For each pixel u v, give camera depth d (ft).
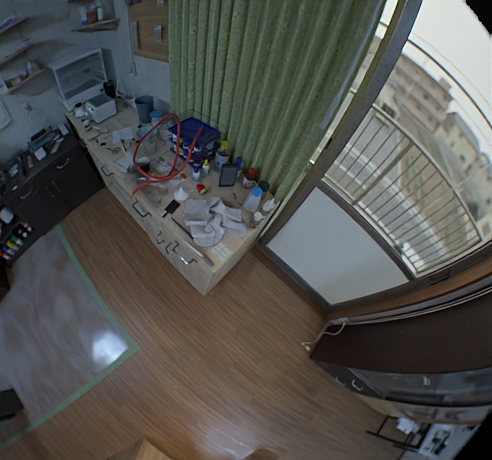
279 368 3.678
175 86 2.696
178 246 2.659
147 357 3.640
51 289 4.034
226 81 2.048
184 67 2.307
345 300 3.666
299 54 1.325
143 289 4.384
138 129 3.286
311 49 1.144
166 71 2.833
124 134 3.197
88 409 2.728
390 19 0.590
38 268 4.228
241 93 2.104
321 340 3.872
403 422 1.601
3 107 2.636
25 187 3.322
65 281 4.203
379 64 1.003
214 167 2.922
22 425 1.735
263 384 3.485
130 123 3.377
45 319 3.626
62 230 4.864
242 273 4.772
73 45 3.064
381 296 2.677
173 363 3.637
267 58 1.589
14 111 3.018
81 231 4.918
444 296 1.279
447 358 0.703
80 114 3.444
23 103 3.074
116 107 3.689
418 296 1.762
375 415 2.611
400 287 2.219
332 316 3.949
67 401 2.693
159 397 3.201
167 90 3.193
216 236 2.357
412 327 1.652
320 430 2.705
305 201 3.056
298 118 1.750
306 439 2.606
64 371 3.094
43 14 1.691
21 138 3.708
